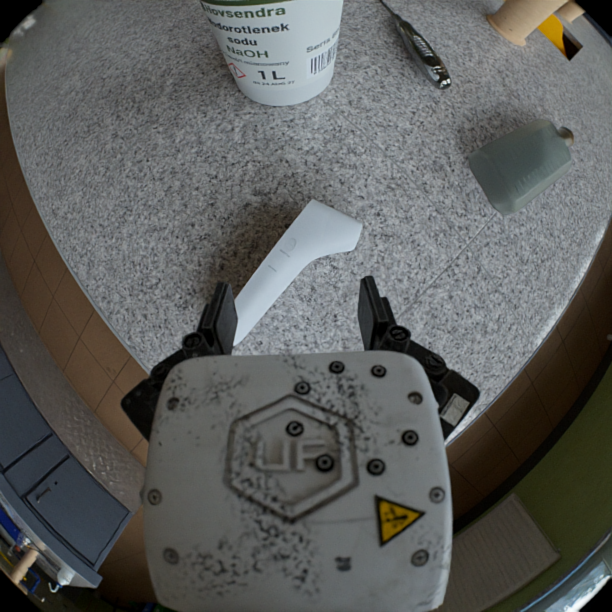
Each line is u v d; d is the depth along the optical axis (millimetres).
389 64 209
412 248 236
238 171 230
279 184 231
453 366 250
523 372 1161
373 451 77
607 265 1062
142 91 215
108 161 227
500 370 251
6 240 1107
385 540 56
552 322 242
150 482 69
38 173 226
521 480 1155
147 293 246
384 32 201
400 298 243
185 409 89
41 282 1142
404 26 181
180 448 78
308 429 84
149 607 1591
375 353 106
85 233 238
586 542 406
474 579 745
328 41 140
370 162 227
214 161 228
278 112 221
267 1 83
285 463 75
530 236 231
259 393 94
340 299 244
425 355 129
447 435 99
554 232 228
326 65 172
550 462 1062
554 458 1055
